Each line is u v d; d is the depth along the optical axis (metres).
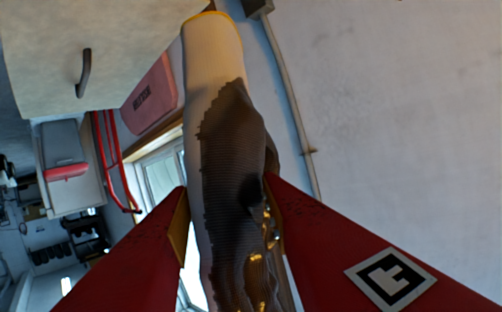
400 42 0.388
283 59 0.588
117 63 0.411
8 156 2.692
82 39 0.290
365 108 0.475
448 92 0.347
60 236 5.397
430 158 0.397
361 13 0.425
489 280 0.302
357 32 0.444
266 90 0.647
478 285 0.322
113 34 0.314
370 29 0.423
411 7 0.348
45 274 4.714
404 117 0.421
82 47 0.310
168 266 0.061
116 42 0.340
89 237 6.019
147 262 0.053
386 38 0.406
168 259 0.062
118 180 1.855
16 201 4.191
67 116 1.410
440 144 0.378
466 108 0.327
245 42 0.661
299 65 0.562
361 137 0.494
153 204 1.755
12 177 2.884
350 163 0.524
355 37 0.450
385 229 0.486
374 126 0.469
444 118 0.363
